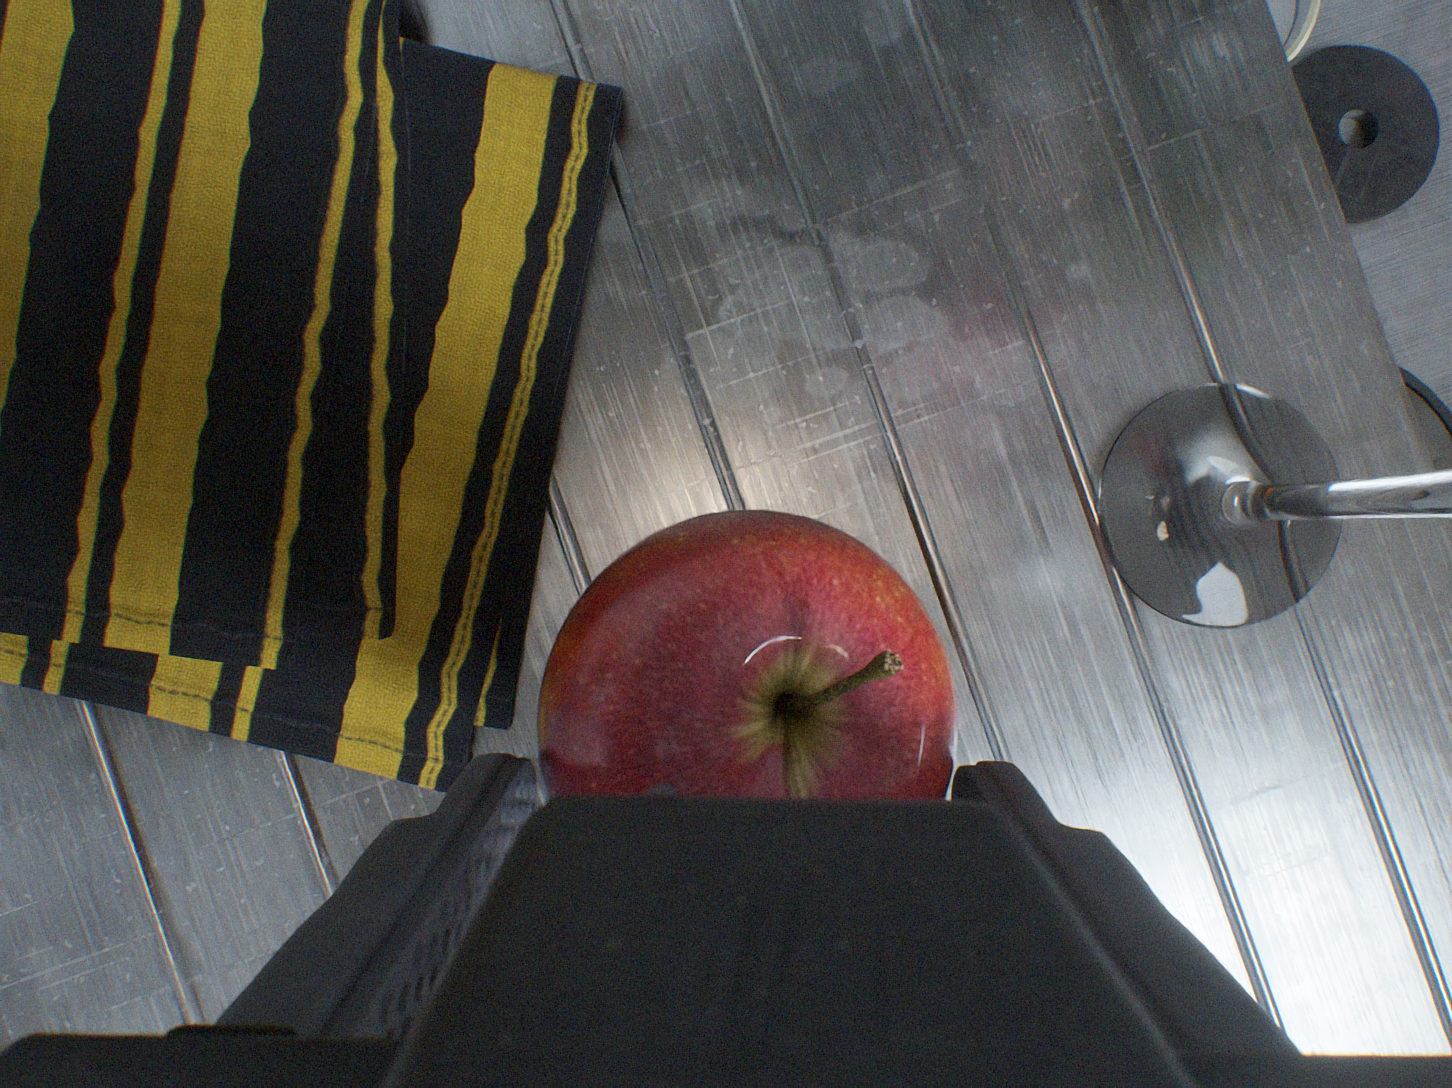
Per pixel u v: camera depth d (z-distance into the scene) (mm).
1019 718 186
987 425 187
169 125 180
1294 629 187
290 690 181
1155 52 188
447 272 182
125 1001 183
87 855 183
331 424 180
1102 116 188
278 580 179
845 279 187
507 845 124
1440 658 187
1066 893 100
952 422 187
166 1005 183
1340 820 187
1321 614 187
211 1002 183
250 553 179
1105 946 90
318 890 184
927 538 185
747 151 187
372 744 182
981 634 186
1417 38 382
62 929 183
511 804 128
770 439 186
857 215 187
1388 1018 186
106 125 180
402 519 181
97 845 184
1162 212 186
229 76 180
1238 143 188
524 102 179
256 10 178
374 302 181
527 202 183
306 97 179
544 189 183
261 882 184
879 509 186
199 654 178
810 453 186
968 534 186
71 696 181
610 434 186
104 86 180
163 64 180
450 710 181
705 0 187
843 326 186
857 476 186
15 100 179
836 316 187
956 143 186
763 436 186
